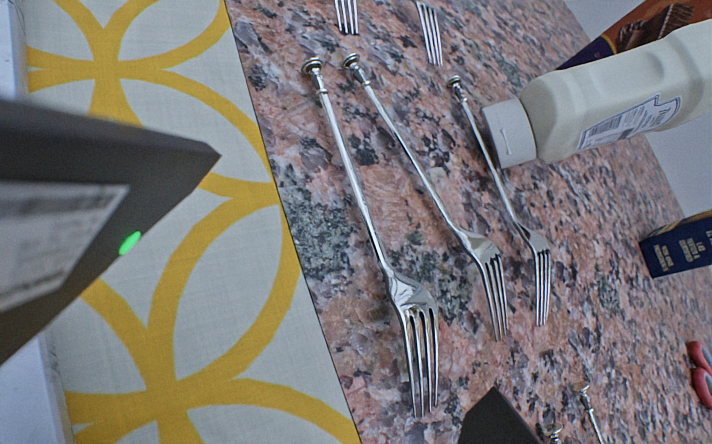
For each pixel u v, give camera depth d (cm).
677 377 31.2
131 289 11.2
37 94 11.5
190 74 15.2
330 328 14.3
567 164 32.1
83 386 9.5
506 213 23.3
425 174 19.1
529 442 6.6
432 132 22.2
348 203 16.9
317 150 17.1
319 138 17.4
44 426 7.6
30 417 7.5
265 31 18.2
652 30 27.1
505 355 18.8
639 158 50.8
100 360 10.0
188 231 12.9
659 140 59.2
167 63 14.7
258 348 12.7
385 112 19.3
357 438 13.3
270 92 16.9
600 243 30.3
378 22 24.0
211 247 13.2
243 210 14.3
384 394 14.4
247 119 15.9
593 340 24.3
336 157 17.5
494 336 18.5
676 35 16.7
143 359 10.7
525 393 18.6
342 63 19.4
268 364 12.7
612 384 23.9
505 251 21.8
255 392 12.1
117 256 5.8
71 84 12.2
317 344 13.9
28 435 7.4
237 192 14.4
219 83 15.8
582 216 29.9
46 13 12.6
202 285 12.5
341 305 14.9
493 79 30.0
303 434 12.4
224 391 11.6
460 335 17.6
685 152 56.1
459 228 18.8
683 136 56.0
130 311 11.0
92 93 12.6
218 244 13.3
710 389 33.7
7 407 7.4
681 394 30.5
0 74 9.7
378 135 19.6
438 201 18.9
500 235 22.1
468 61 28.7
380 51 22.7
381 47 22.9
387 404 14.3
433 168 21.0
